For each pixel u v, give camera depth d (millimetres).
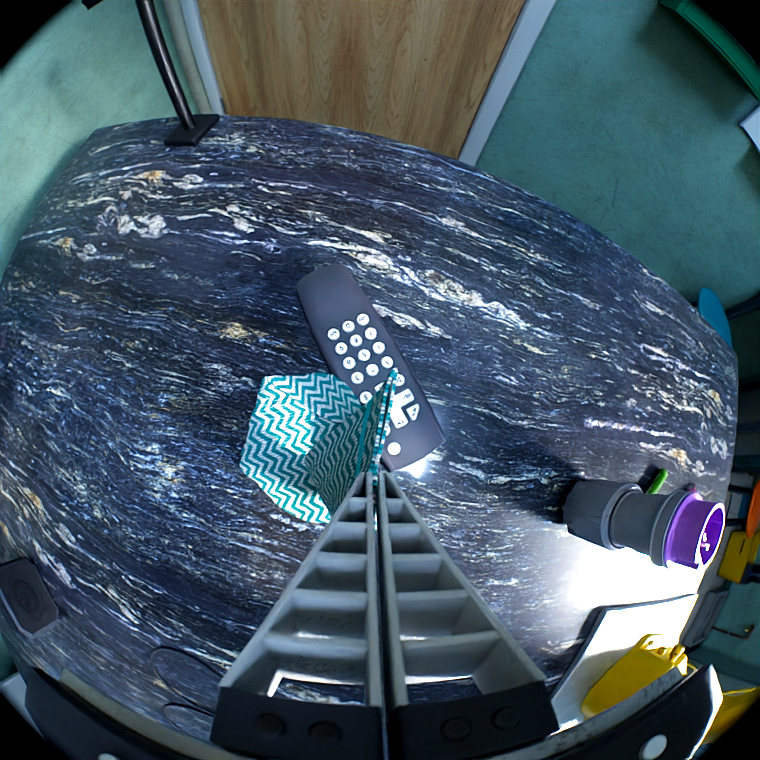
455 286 288
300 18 451
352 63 618
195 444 245
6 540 177
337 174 295
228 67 645
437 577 70
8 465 202
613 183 685
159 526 229
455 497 260
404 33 479
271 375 260
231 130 296
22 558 165
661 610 246
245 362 259
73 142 421
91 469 226
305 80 708
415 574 69
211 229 274
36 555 190
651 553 142
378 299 278
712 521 121
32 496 205
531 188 887
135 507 228
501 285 293
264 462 241
